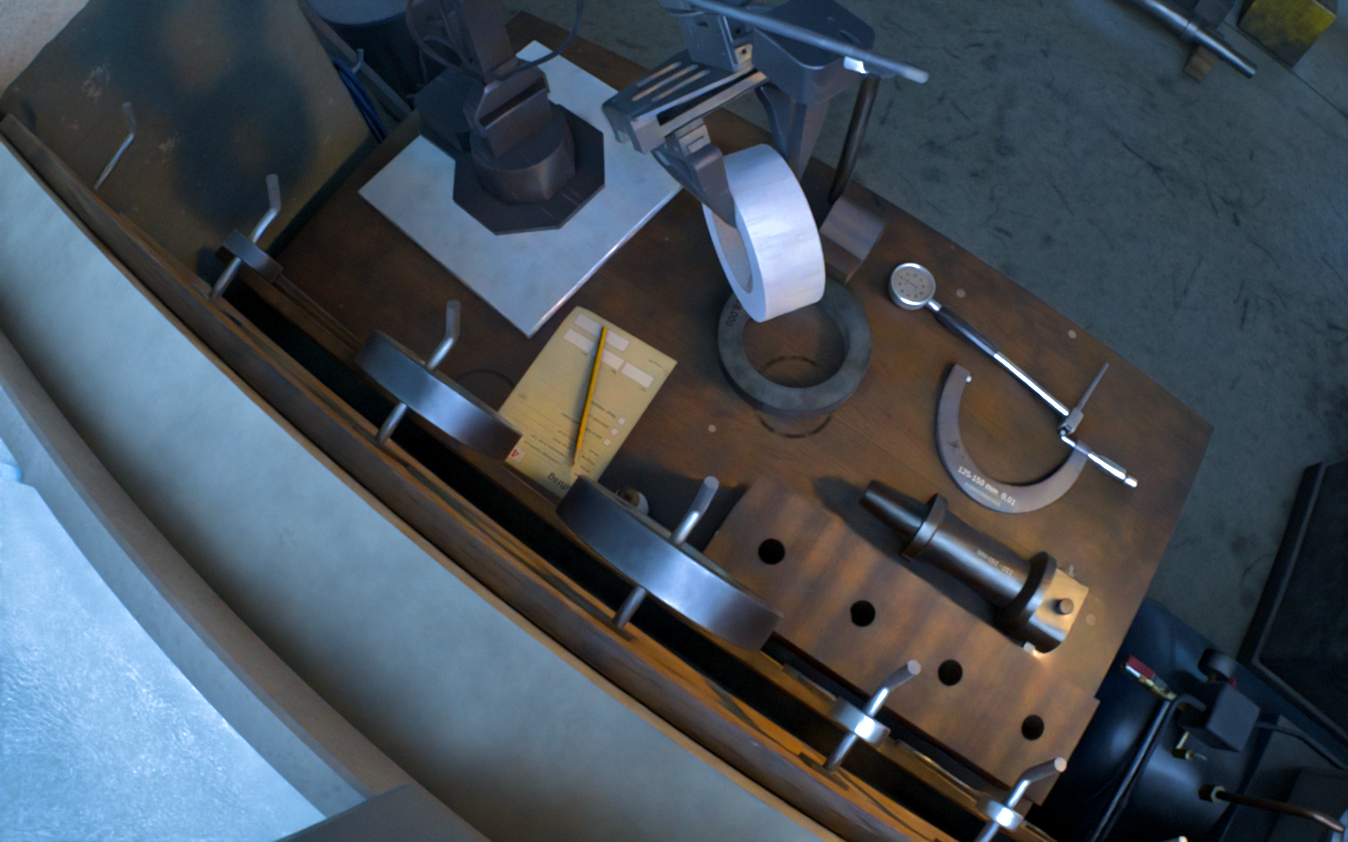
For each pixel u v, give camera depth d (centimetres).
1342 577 135.9
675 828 27.9
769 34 31.6
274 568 30.8
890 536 83.0
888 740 67.6
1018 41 213.0
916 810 153.7
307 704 27.3
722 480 84.9
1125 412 86.7
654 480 84.9
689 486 84.7
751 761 32.3
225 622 28.2
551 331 90.0
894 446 85.8
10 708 15.0
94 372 33.5
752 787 30.2
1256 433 176.6
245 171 85.1
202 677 25.1
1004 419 86.6
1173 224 194.4
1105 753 100.6
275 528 31.3
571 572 169.2
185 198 78.7
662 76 40.0
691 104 39.7
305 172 94.9
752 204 45.6
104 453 32.3
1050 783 63.4
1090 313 186.1
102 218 40.9
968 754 64.4
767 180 45.9
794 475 85.0
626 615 39.6
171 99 68.4
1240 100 209.8
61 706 17.1
